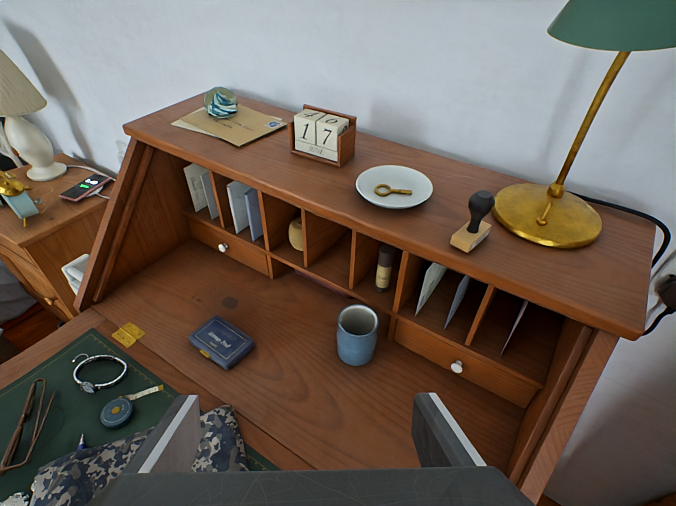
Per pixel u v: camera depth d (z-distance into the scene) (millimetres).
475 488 90
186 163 824
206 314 752
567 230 477
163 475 92
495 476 94
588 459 901
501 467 558
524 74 539
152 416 604
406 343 691
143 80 1014
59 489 513
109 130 1257
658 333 644
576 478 962
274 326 733
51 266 1214
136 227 783
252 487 89
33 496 526
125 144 1241
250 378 654
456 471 95
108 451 547
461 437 128
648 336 655
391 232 496
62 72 1212
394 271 734
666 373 678
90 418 599
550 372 567
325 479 92
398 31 599
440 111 633
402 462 561
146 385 641
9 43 1277
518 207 508
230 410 595
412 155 642
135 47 957
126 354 683
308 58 712
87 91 1196
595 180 565
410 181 574
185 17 816
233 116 727
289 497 87
